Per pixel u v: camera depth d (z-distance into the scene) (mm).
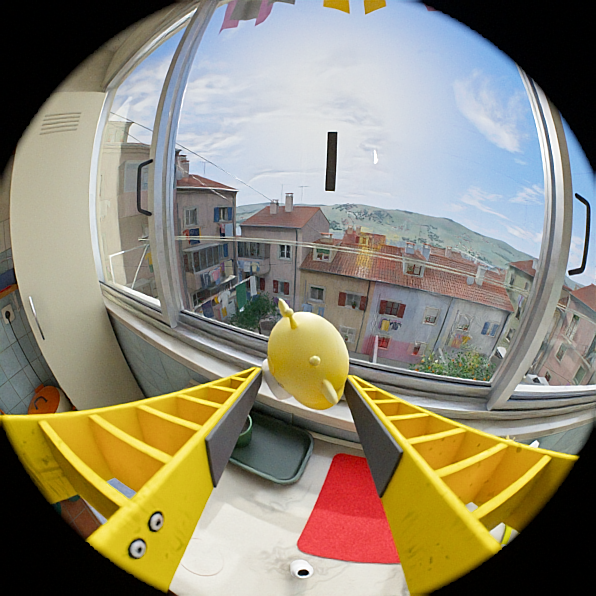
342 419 317
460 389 305
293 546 149
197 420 53
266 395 364
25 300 235
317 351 83
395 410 65
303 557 128
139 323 543
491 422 242
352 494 239
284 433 366
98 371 586
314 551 138
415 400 330
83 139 279
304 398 87
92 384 545
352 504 220
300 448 336
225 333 477
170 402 51
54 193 269
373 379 372
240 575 81
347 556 123
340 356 86
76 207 391
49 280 344
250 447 329
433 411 297
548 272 154
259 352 446
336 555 127
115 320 644
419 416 51
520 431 184
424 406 301
